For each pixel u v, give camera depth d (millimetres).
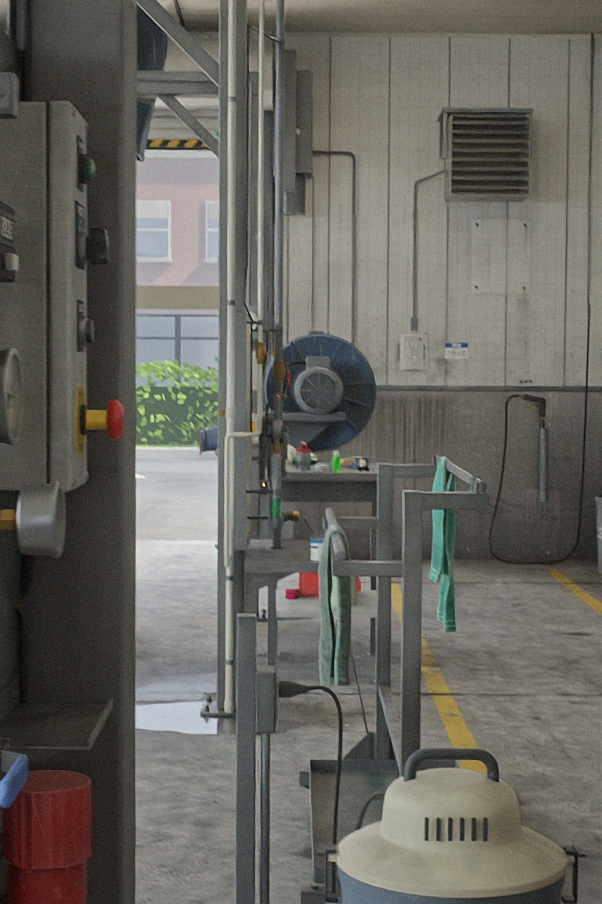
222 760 5304
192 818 4613
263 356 5716
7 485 1484
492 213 10980
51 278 1474
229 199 5905
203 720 5911
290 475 6579
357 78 10933
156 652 7336
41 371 1479
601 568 10322
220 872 4117
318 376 8073
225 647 6040
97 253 1523
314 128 10950
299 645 7549
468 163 10793
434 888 2628
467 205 10977
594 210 10979
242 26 5924
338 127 10950
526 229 10986
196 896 3927
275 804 4768
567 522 11087
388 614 4930
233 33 5874
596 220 10983
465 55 10926
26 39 1613
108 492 1655
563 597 9229
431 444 11059
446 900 2628
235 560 6024
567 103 10943
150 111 8586
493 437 11057
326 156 10960
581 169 10965
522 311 11014
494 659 7212
